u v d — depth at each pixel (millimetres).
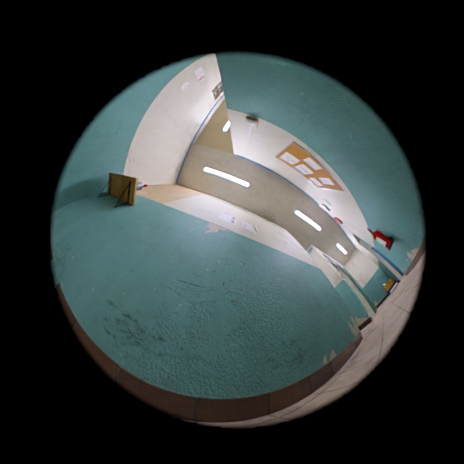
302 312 424
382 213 374
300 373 121
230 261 594
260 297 445
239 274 532
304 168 1037
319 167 778
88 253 133
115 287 166
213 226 901
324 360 150
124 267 240
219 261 555
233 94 254
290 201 2268
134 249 329
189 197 1431
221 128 1606
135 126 326
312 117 241
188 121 1016
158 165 1199
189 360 132
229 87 183
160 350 119
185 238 588
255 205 2355
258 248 898
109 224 310
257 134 783
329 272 1808
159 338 146
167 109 473
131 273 246
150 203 751
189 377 86
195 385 70
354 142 179
